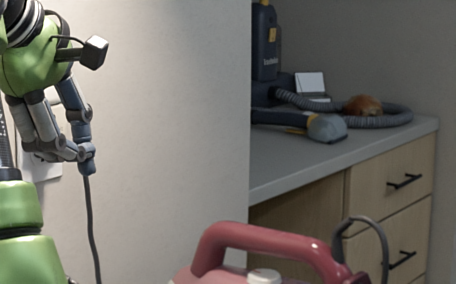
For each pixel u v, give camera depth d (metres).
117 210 1.104
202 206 1.227
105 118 1.073
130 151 1.111
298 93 2.135
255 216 1.868
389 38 2.028
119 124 1.092
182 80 1.170
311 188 1.741
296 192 1.773
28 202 0.585
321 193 1.722
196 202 1.216
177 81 1.162
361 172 1.692
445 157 1.936
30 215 0.580
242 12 1.251
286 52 2.280
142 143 1.125
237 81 1.257
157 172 1.151
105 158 1.080
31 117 0.743
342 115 1.870
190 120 1.189
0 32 0.634
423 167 1.910
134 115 1.110
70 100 0.782
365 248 1.743
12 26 0.702
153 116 1.135
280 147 1.704
